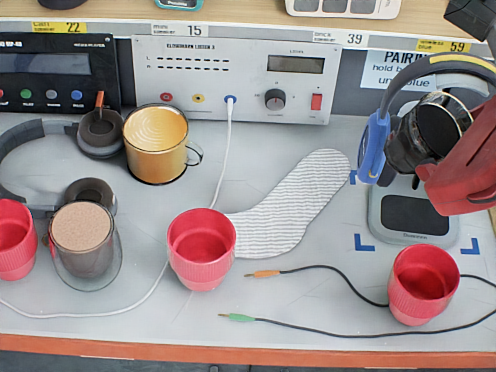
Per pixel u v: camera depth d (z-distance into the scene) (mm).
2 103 1084
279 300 942
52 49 1002
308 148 1096
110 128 1066
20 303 919
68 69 1030
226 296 942
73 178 1042
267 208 1022
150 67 1028
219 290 947
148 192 1034
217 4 997
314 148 1097
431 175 701
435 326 929
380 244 1001
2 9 976
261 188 1048
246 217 1011
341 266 977
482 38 632
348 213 1029
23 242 868
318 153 1086
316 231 1009
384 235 996
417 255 907
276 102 1053
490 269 984
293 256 983
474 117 790
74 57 1012
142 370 999
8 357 985
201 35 990
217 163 1071
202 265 864
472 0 632
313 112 1093
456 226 1011
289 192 1040
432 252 898
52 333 897
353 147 1102
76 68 1029
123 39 1027
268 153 1087
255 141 1099
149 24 977
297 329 919
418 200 1036
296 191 1042
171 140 1002
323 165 1073
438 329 926
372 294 954
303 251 988
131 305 927
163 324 914
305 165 1071
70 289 936
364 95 1105
